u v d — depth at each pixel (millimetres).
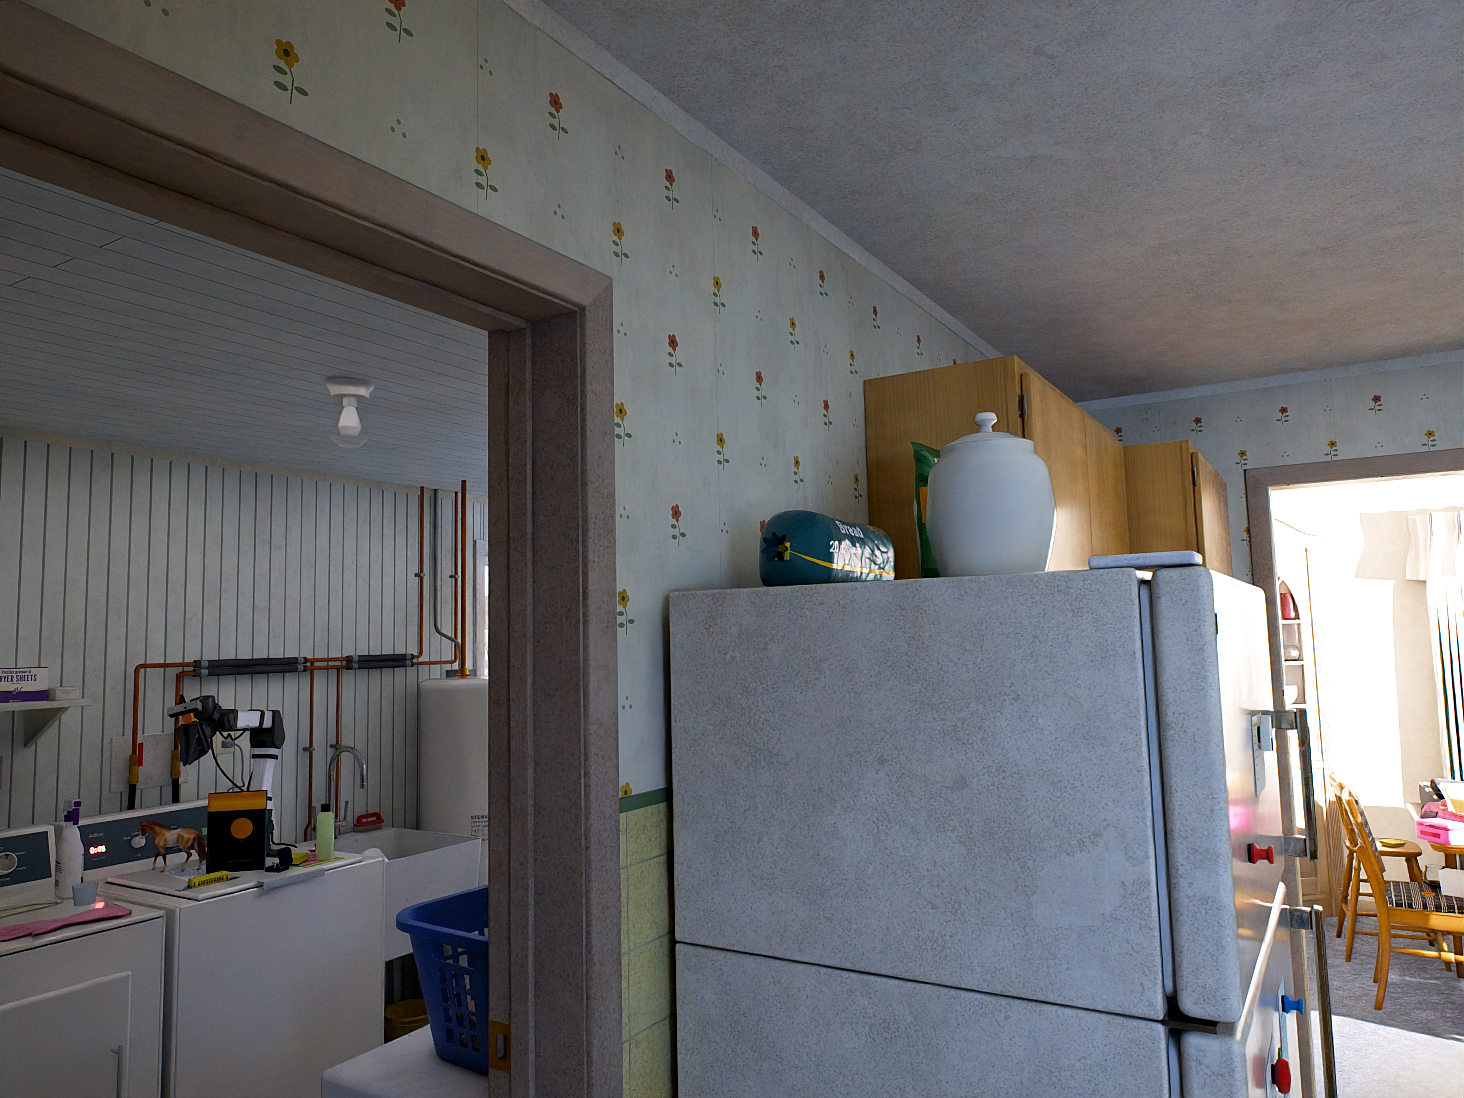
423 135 1122
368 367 2548
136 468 3433
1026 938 1121
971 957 1152
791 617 1304
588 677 1286
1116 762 1084
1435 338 2947
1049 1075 1098
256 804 3065
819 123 1628
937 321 2553
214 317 2139
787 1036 1266
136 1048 2569
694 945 1353
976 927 1151
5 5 756
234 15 934
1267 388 3350
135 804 3353
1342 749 5610
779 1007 1275
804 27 1371
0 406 2854
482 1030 1730
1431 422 3106
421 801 4138
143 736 3381
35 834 2940
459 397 2879
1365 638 5589
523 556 1336
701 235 1611
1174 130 1679
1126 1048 1060
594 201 1379
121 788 3310
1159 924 1062
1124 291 2472
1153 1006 1049
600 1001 1256
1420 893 4211
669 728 1442
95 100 813
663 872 1403
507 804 1336
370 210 1039
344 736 4059
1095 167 1806
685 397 1538
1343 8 1357
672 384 1510
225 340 2299
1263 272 2363
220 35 921
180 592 3532
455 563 4583
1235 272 2358
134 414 2989
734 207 1708
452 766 4045
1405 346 3025
